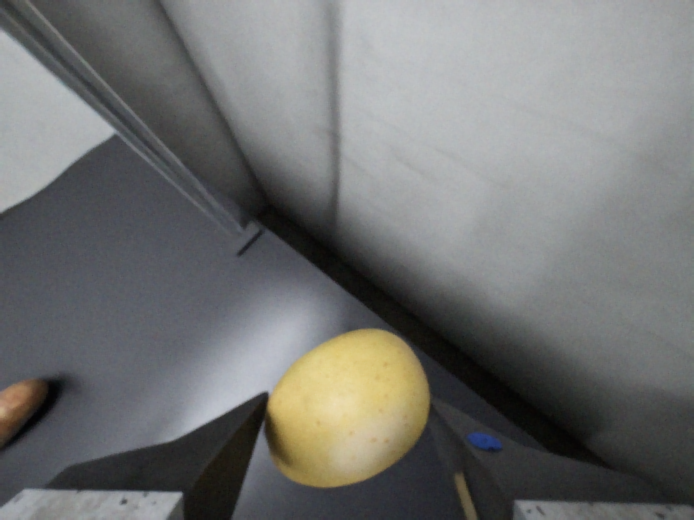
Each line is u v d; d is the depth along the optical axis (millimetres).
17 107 372
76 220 423
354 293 1268
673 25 169
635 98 206
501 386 1127
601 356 502
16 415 292
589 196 286
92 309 374
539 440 1060
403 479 305
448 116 323
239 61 535
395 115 376
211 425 84
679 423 505
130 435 321
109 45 542
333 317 369
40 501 53
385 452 85
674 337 357
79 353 353
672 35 172
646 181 242
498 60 245
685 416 476
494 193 368
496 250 462
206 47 579
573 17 194
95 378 343
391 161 462
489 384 1130
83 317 370
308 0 326
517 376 930
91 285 386
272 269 394
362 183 590
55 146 430
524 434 321
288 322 367
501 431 322
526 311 554
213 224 420
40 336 361
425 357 351
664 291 315
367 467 85
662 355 397
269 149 805
